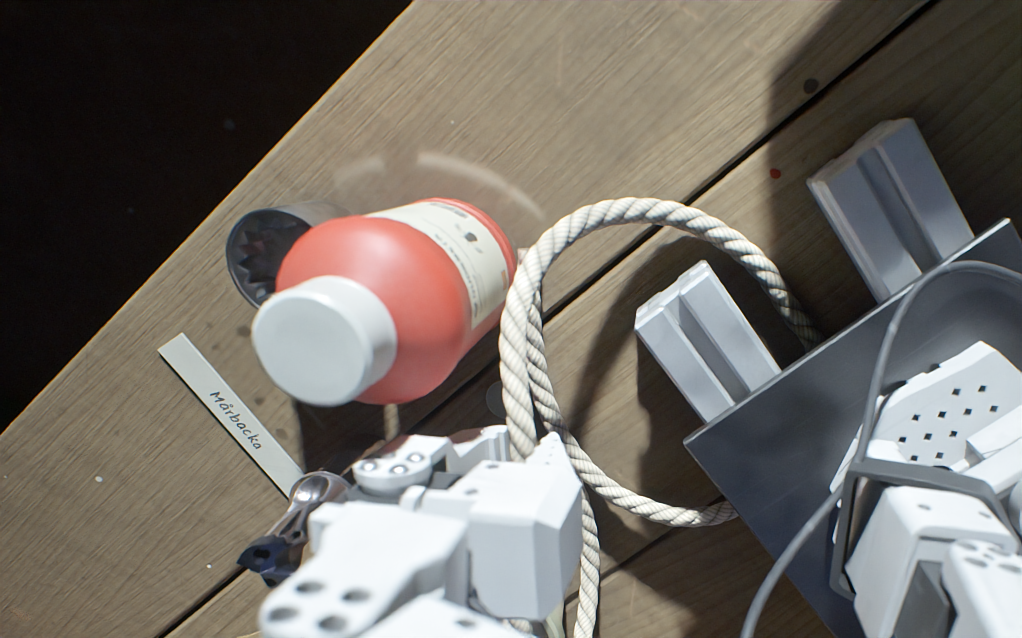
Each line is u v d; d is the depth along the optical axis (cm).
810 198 32.9
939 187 28.9
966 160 32.2
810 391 32.0
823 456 33.4
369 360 20.8
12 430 37.4
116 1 100.0
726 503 37.4
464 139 31.6
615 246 33.7
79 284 116.7
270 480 38.8
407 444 24.1
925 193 29.0
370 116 31.2
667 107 31.2
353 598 15.5
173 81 104.3
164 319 35.0
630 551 41.0
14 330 119.9
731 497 34.3
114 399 36.7
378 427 37.5
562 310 35.2
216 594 42.3
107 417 37.1
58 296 117.5
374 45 30.1
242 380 36.3
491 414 37.3
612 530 40.4
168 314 34.9
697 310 31.0
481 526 20.5
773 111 31.3
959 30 30.1
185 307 34.7
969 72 30.7
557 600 22.0
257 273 30.6
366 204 32.8
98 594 41.9
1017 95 31.1
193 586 41.7
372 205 32.8
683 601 42.5
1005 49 30.4
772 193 32.8
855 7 29.6
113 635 43.2
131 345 35.5
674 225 32.2
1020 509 26.5
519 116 31.3
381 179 32.3
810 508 34.6
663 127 31.5
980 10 29.8
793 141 31.8
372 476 21.7
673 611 42.8
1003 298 30.3
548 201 32.8
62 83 104.3
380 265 22.8
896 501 24.5
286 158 31.9
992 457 28.8
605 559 41.2
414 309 23.3
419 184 32.4
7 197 110.9
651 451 38.3
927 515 23.1
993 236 29.2
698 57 30.4
